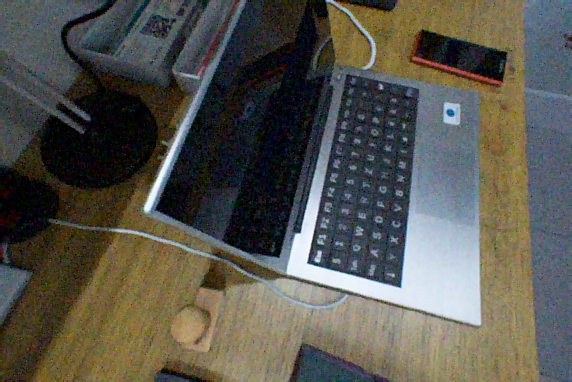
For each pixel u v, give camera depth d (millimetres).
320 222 329
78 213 349
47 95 395
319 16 316
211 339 286
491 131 396
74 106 331
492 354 296
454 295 302
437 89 404
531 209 1123
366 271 309
